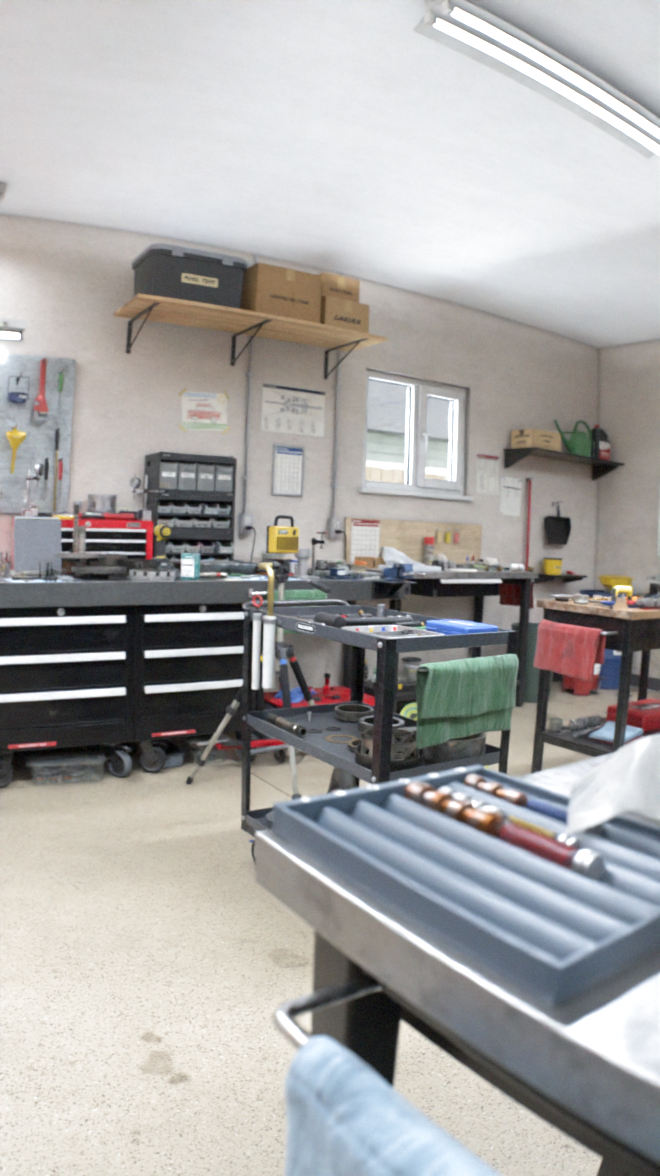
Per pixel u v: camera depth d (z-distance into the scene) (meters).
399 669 5.171
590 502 6.111
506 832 0.475
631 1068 0.256
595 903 0.391
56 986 1.670
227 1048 1.497
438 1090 1.364
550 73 2.124
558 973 0.305
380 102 2.521
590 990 0.318
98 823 2.784
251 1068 1.430
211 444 4.304
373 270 4.563
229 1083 1.373
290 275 4.001
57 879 2.273
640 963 0.339
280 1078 1.401
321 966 0.508
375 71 2.298
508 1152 1.160
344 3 1.890
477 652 5.431
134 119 2.640
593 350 6.016
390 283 4.809
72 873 2.329
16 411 3.677
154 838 2.686
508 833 0.493
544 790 0.555
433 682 1.816
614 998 0.309
